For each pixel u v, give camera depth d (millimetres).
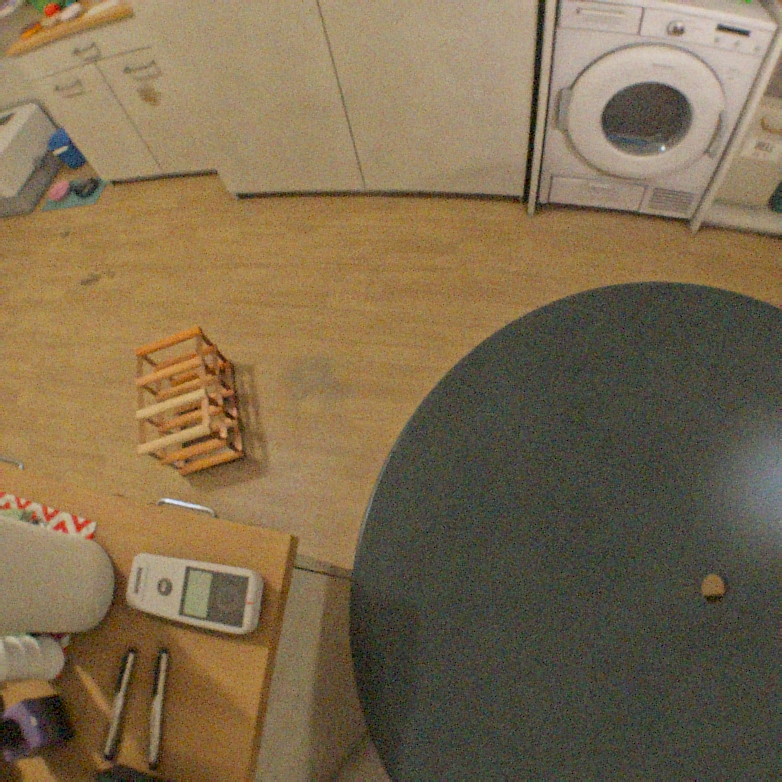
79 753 424
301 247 1828
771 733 454
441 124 1495
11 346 1860
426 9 1129
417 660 565
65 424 1648
